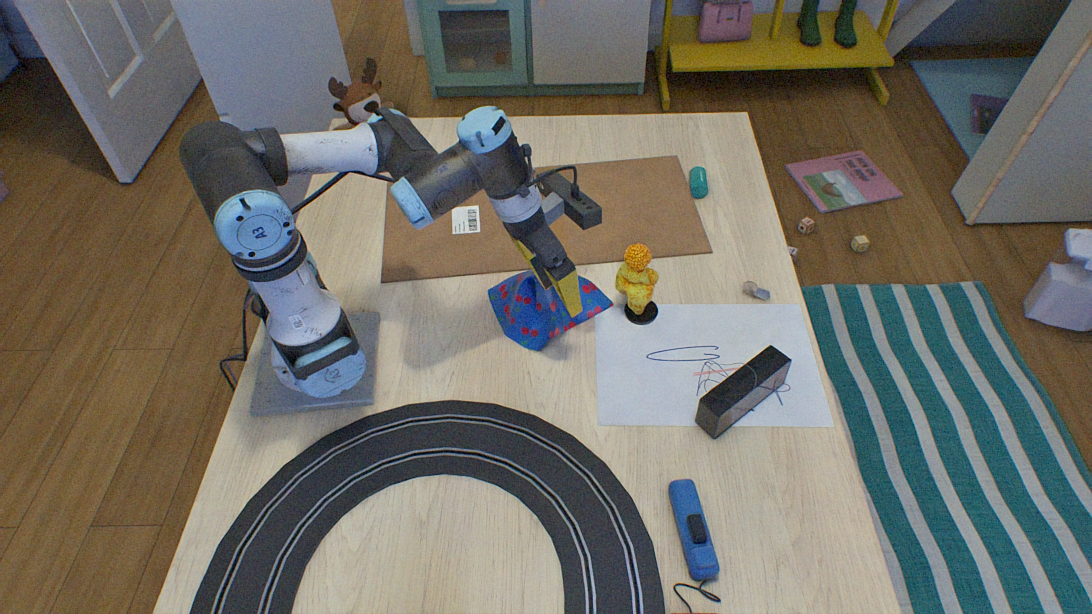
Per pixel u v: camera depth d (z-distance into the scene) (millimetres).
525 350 1169
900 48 2624
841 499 985
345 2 3185
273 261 799
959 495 1578
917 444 1662
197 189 783
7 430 1757
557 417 1083
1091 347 1839
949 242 2100
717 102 2606
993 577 1461
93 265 2126
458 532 967
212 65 1844
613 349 1165
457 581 924
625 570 920
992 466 1622
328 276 1291
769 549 942
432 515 984
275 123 2002
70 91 2127
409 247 1331
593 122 1585
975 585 1451
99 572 1519
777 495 991
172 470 1671
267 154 833
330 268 1305
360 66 2830
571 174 1461
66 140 2541
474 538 961
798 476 1009
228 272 2093
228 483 1025
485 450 1039
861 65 2462
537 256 972
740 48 2539
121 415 1775
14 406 1802
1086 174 2064
